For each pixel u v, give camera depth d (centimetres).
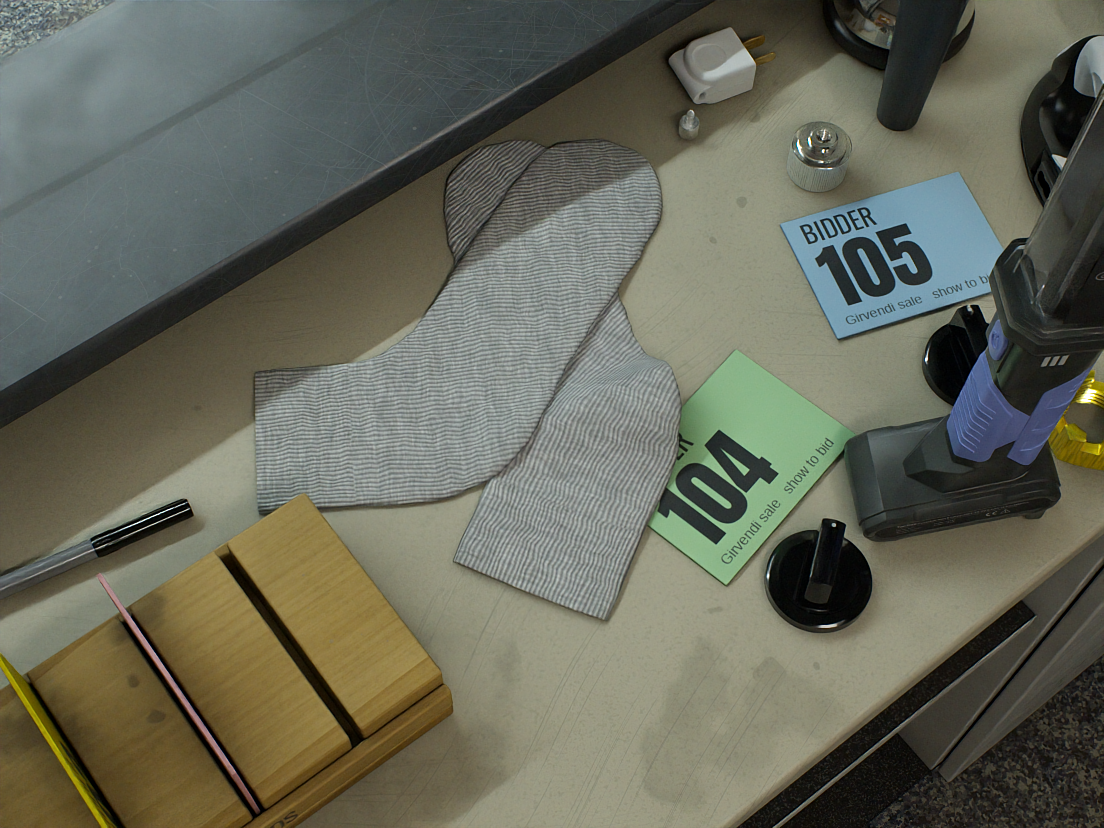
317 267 82.6
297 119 80.2
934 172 85.9
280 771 66.1
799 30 90.4
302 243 78.8
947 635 73.7
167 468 77.2
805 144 83.7
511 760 70.7
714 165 86.0
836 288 82.2
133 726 66.9
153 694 67.6
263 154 79.2
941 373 79.2
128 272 75.9
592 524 75.6
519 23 83.3
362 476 76.7
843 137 84.0
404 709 68.6
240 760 66.3
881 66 88.6
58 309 74.9
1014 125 87.5
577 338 79.9
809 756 71.0
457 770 70.5
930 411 79.1
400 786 70.1
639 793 70.1
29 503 76.2
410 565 75.0
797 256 83.0
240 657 68.4
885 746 158.1
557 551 75.0
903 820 161.7
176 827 65.0
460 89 81.2
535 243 82.7
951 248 83.4
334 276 82.4
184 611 69.3
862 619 74.0
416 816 69.5
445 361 79.7
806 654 73.1
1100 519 76.5
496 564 74.7
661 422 76.4
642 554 75.4
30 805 65.3
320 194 78.1
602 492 76.3
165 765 66.2
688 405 78.9
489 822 69.4
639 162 85.6
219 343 80.5
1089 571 111.4
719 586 74.7
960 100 88.2
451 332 80.4
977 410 67.9
